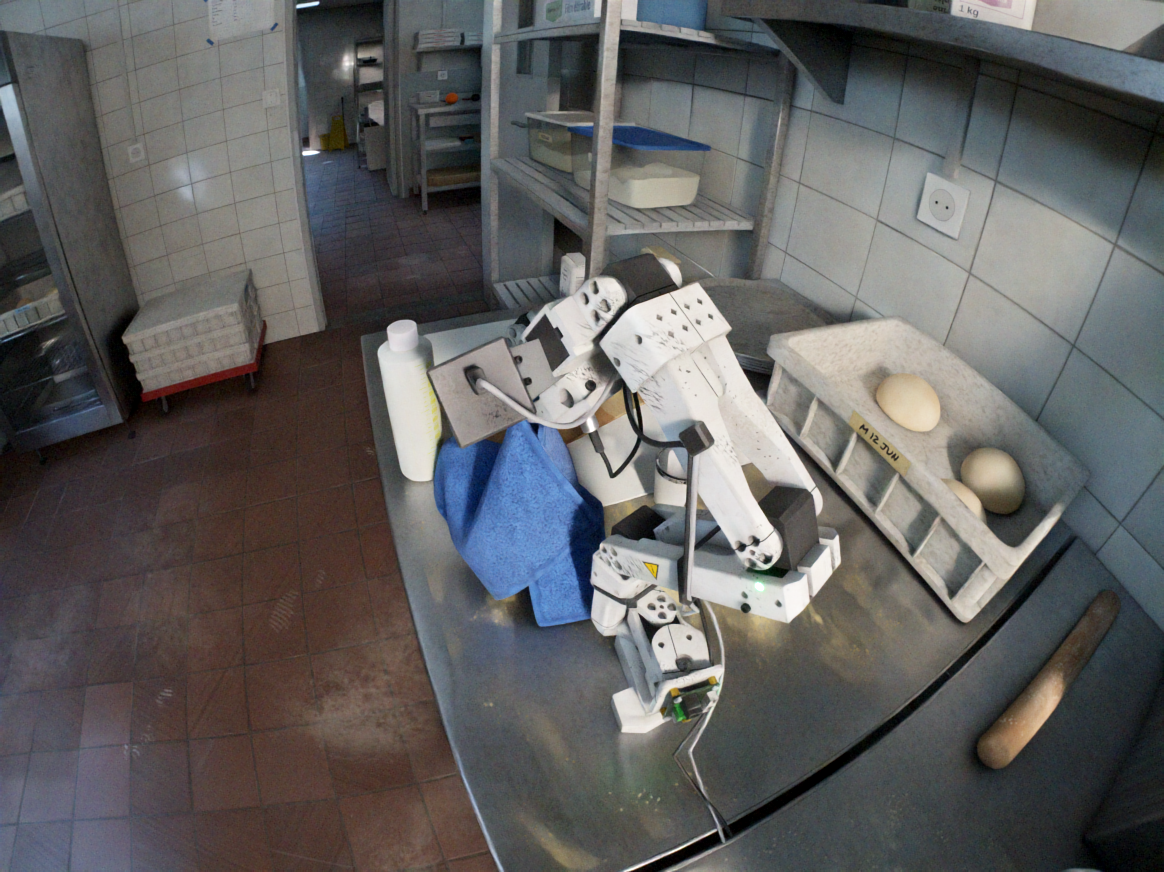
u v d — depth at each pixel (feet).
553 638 1.367
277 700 3.519
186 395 6.636
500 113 6.180
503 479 1.270
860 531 1.695
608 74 2.309
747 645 1.361
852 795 0.980
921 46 1.784
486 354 0.841
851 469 1.810
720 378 0.827
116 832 2.150
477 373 0.783
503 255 7.335
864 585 1.513
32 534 4.145
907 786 0.971
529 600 1.458
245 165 5.962
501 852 0.894
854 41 2.145
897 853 0.827
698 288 0.840
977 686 1.175
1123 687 1.037
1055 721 1.015
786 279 3.363
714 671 1.034
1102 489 1.517
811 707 1.197
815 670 1.287
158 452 5.632
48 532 4.240
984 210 1.851
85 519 4.544
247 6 4.481
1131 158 1.073
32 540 4.078
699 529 1.046
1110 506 1.478
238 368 6.326
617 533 1.103
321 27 19.762
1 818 1.810
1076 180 1.340
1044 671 1.081
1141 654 1.118
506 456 1.265
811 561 0.771
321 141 23.143
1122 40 0.911
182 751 2.900
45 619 3.377
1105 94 1.040
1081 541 1.607
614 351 0.818
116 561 4.207
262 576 4.476
